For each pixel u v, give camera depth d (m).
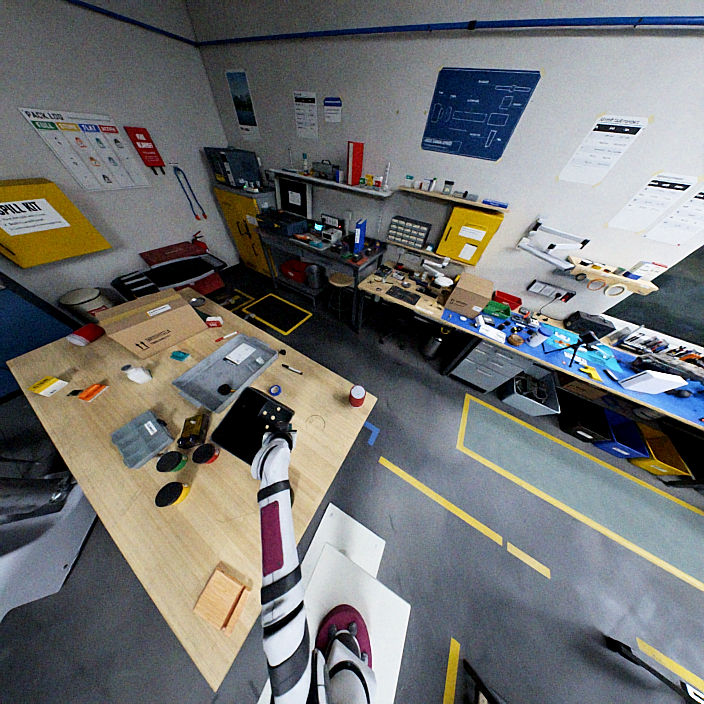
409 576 1.085
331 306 2.506
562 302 1.683
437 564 1.129
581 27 0.911
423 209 1.767
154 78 1.690
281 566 0.244
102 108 1.540
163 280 1.621
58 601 0.893
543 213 1.394
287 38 1.438
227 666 0.424
